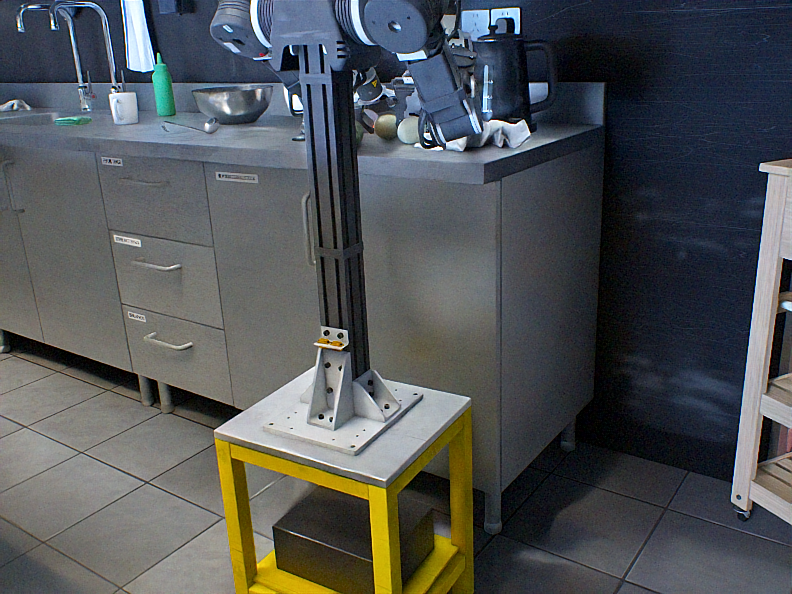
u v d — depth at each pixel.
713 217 1.806
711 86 1.725
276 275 1.904
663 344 1.970
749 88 1.682
